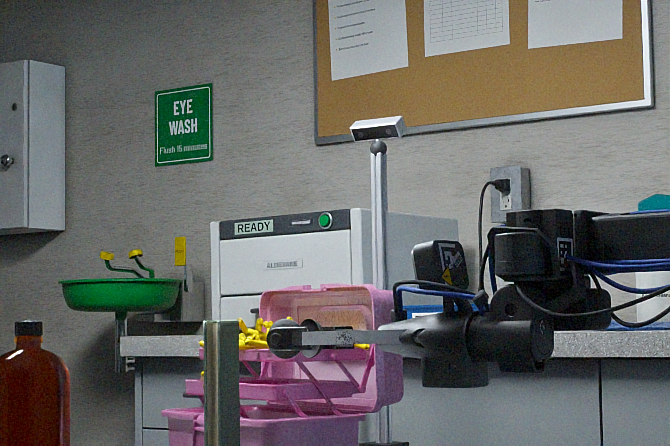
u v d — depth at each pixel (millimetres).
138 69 3539
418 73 3004
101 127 3608
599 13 2754
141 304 3099
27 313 3738
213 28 3393
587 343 2080
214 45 3388
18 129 3576
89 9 3660
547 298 1176
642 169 2700
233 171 3328
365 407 1882
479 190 2917
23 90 3574
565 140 2803
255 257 2669
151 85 3508
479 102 2908
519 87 2853
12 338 3769
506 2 2882
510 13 2876
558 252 1184
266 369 2086
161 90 3486
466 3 2941
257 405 2076
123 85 3568
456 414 2255
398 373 1869
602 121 2756
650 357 2237
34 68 3608
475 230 2917
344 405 1927
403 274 2639
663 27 2690
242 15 3339
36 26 3782
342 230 2551
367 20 3093
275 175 3250
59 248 3677
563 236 1194
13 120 3590
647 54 2690
